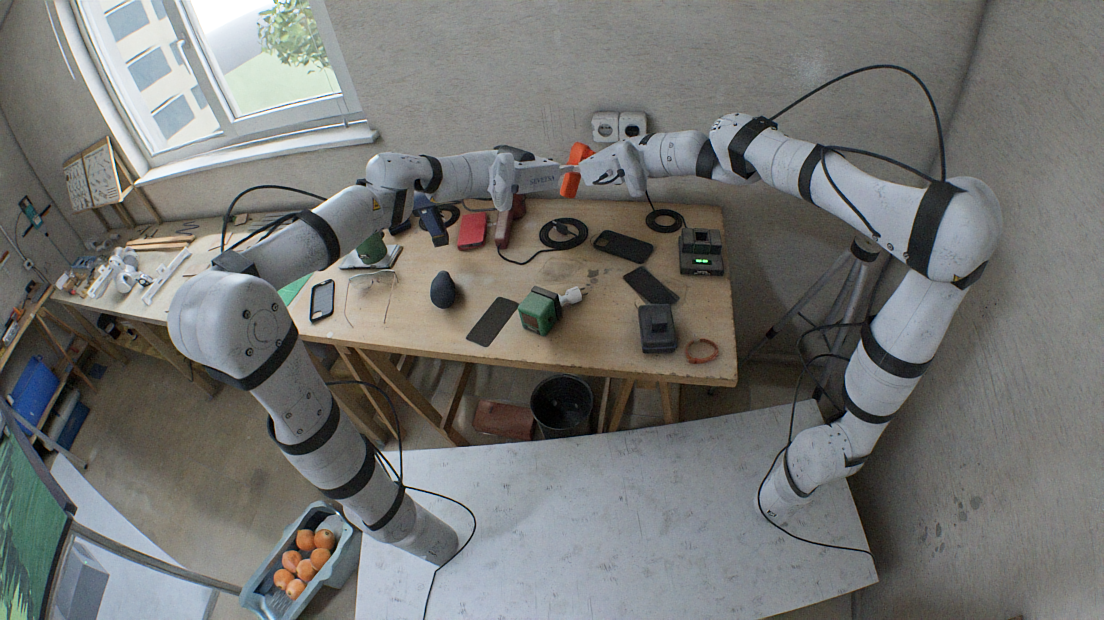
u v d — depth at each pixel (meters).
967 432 0.751
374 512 0.538
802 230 1.225
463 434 1.705
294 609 1.097
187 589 1.074
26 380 1.606
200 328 0.288
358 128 1.255
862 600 1.038
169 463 1.675
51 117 1.226
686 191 1.217
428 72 1.054
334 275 1.202
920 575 0.796
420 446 1.684
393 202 0.562
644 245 1.117
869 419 0.476
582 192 1.292
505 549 0.826
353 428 0.490
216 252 1.446
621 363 0.906
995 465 0.631
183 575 0.984
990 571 0.553
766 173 0.495
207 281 0.309
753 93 0.946
